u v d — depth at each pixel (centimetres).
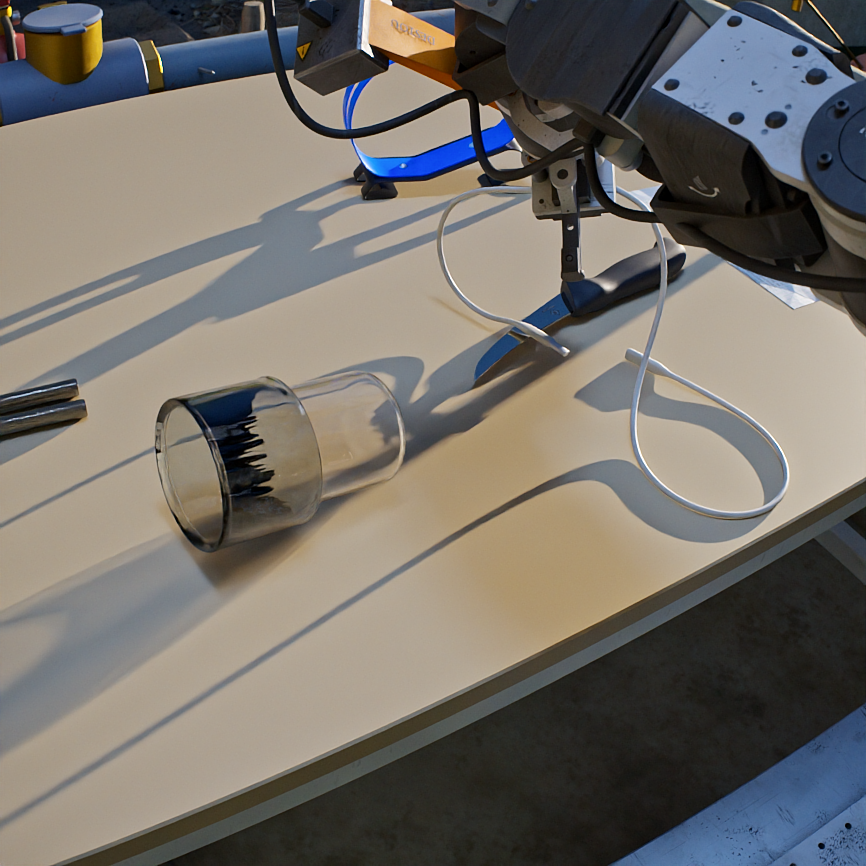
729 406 65.4
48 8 117.9
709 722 141.2
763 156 29.4
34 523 52.3
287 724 44.4
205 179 85.1
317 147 91.8
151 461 57.0
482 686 47.5
